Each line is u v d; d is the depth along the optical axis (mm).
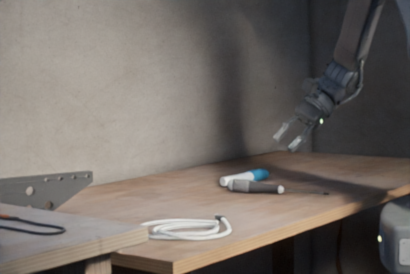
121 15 1916
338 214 1531
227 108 2259
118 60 1915
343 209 1546
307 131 1751
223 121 2247
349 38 1714
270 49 2415
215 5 2197
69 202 1645
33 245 1000
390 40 2427
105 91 1886
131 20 1944
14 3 1666
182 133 2110
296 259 2586
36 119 1729
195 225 1379
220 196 1683
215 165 2155
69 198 1533
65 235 1055
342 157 2258
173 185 1838
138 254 1202
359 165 2091
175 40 2074
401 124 2431
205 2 2163
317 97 1747
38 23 1719
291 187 1774
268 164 2151
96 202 1641
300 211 1502
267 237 1343
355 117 2522
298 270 2600
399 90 2424
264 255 2439
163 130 2052
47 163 1757
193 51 2133
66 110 1798
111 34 1894
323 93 1758
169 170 2077
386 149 2468
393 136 2450
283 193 1701
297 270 2595
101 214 1514
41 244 1005
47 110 1754
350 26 1700
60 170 1787
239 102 2302
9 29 1659
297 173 1978
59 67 1773
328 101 1756
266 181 1866
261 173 1866
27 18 1695
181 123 2106
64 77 1786
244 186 1710
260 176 1863
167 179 1929
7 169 1671
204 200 1640
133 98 1961
